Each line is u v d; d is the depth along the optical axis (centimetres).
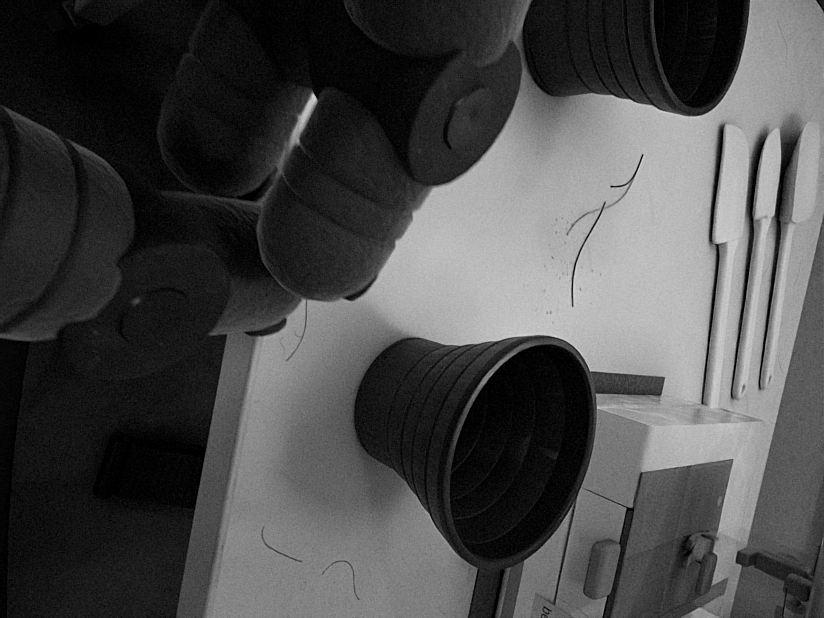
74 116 83.2
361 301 26.6
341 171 8.0
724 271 48.8
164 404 98.2
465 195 29.6
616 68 26.7
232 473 24.0
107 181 7.5
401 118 7.4
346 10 7.8
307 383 25.5
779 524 69.5
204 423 103.2
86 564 94.6
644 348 44.0
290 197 8.4
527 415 28.0
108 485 91.7
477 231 30.6
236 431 24.0
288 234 8.4
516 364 26.9
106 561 96.5
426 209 28.1
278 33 8.8
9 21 76.8
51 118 81.5
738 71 46.1
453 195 29.1
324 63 8.1
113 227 7.3
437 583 33.3
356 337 26.7
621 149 37.6
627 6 24.5
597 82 28.9
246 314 9.9
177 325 8.8
